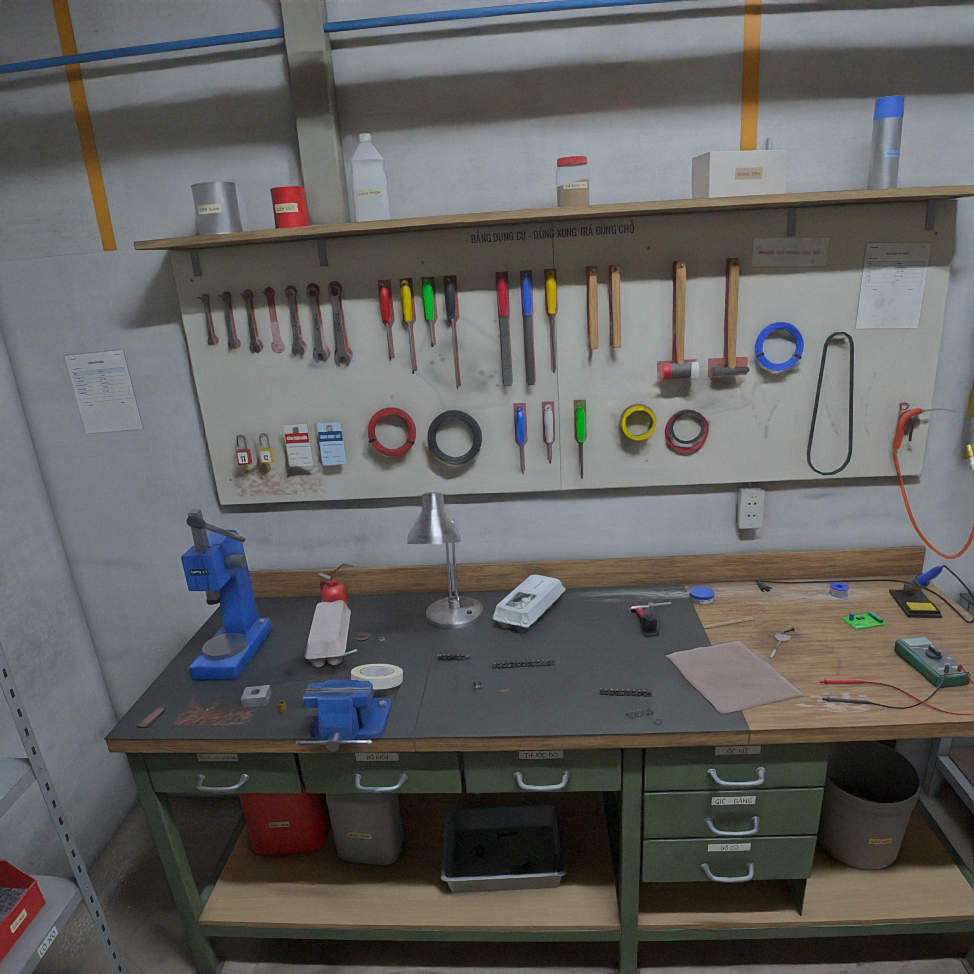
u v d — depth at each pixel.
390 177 1.753
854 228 1.705
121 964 1.657
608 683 1.614
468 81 1.668
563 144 1.705
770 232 1.720
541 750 1.497
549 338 1.840
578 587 2.089
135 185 1.788
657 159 1.705
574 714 1.513
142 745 1.527
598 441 1.930
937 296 1.748
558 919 1.715
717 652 1.700
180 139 1.744
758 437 1.902
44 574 2.081
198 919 1.771
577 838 1.959
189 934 1.778
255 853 1.973
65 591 2.172
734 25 1.594
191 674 1.724
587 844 1.936
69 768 2.141
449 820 1.978
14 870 1.460
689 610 1.913
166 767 1.574
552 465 1.961
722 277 1.763
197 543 1.682
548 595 1.931
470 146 1.718
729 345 1.785
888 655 1.637
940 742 2.185
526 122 1.692
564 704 1.550
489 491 1.998
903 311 1.763
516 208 1.763
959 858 1.803
